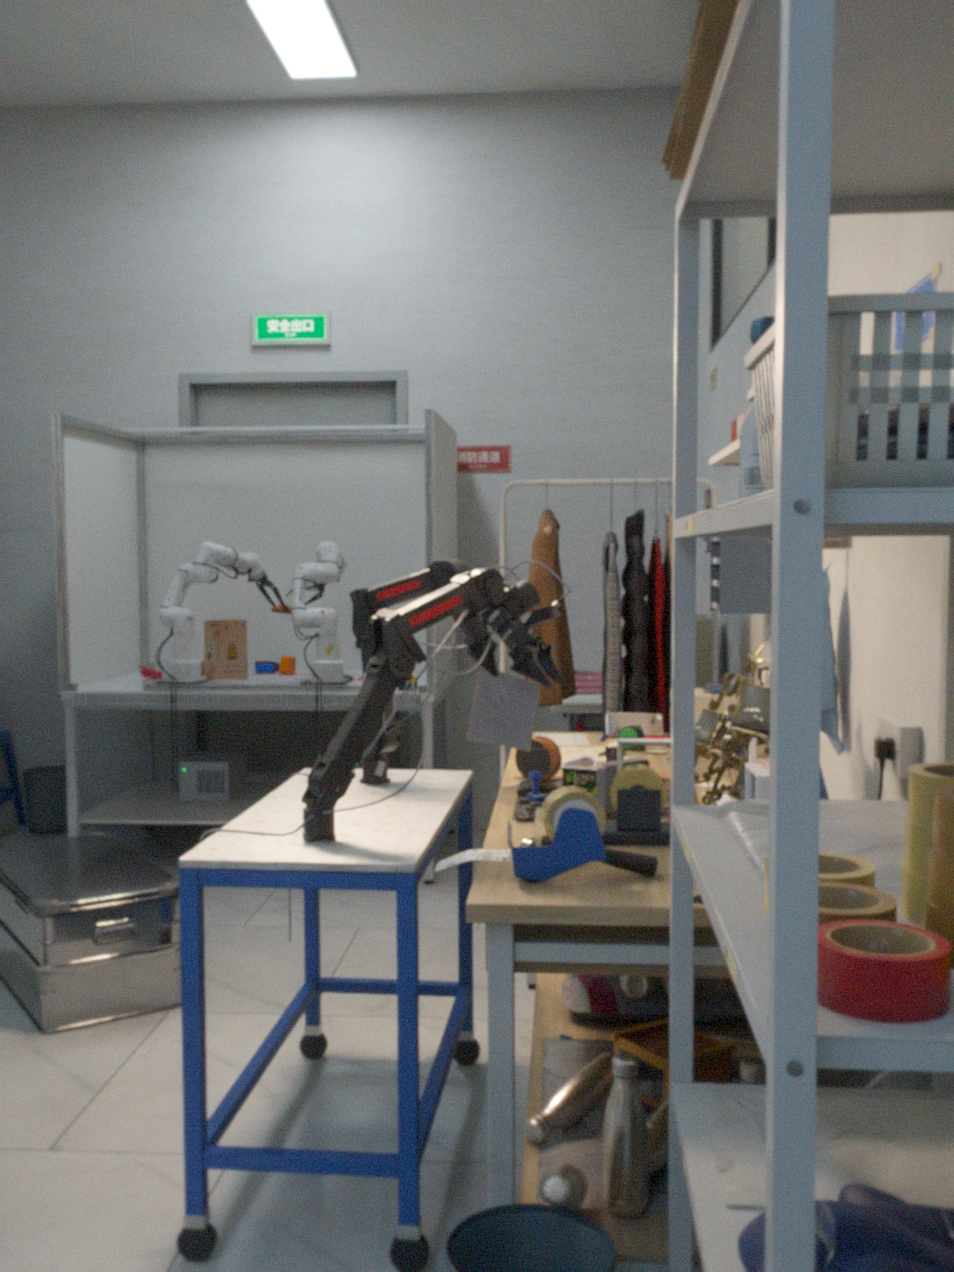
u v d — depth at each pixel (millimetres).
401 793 2800
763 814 1602
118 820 4922
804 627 872
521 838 2298
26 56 5139
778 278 877
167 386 5741
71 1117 2849
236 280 5682
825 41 843
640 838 2240
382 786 2885
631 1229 1996
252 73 5311
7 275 5760
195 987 2222
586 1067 2405
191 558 5726
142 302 5722
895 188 1640
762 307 3686
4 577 5864
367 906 4518
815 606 870
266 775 5889
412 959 2176
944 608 1727
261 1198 2486
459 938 3086
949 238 1879
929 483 925
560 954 1908
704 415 5252
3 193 5735
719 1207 1449
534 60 5179
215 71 5289
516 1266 1876
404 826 2462
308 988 3080
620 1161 2010
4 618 5878
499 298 5597
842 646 2595
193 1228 2255
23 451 5814
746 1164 1539
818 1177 1508
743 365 4081
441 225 5594
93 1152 2682
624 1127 2004
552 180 5543
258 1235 2353
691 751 1752
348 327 5658
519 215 5565
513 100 5531
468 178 5570
